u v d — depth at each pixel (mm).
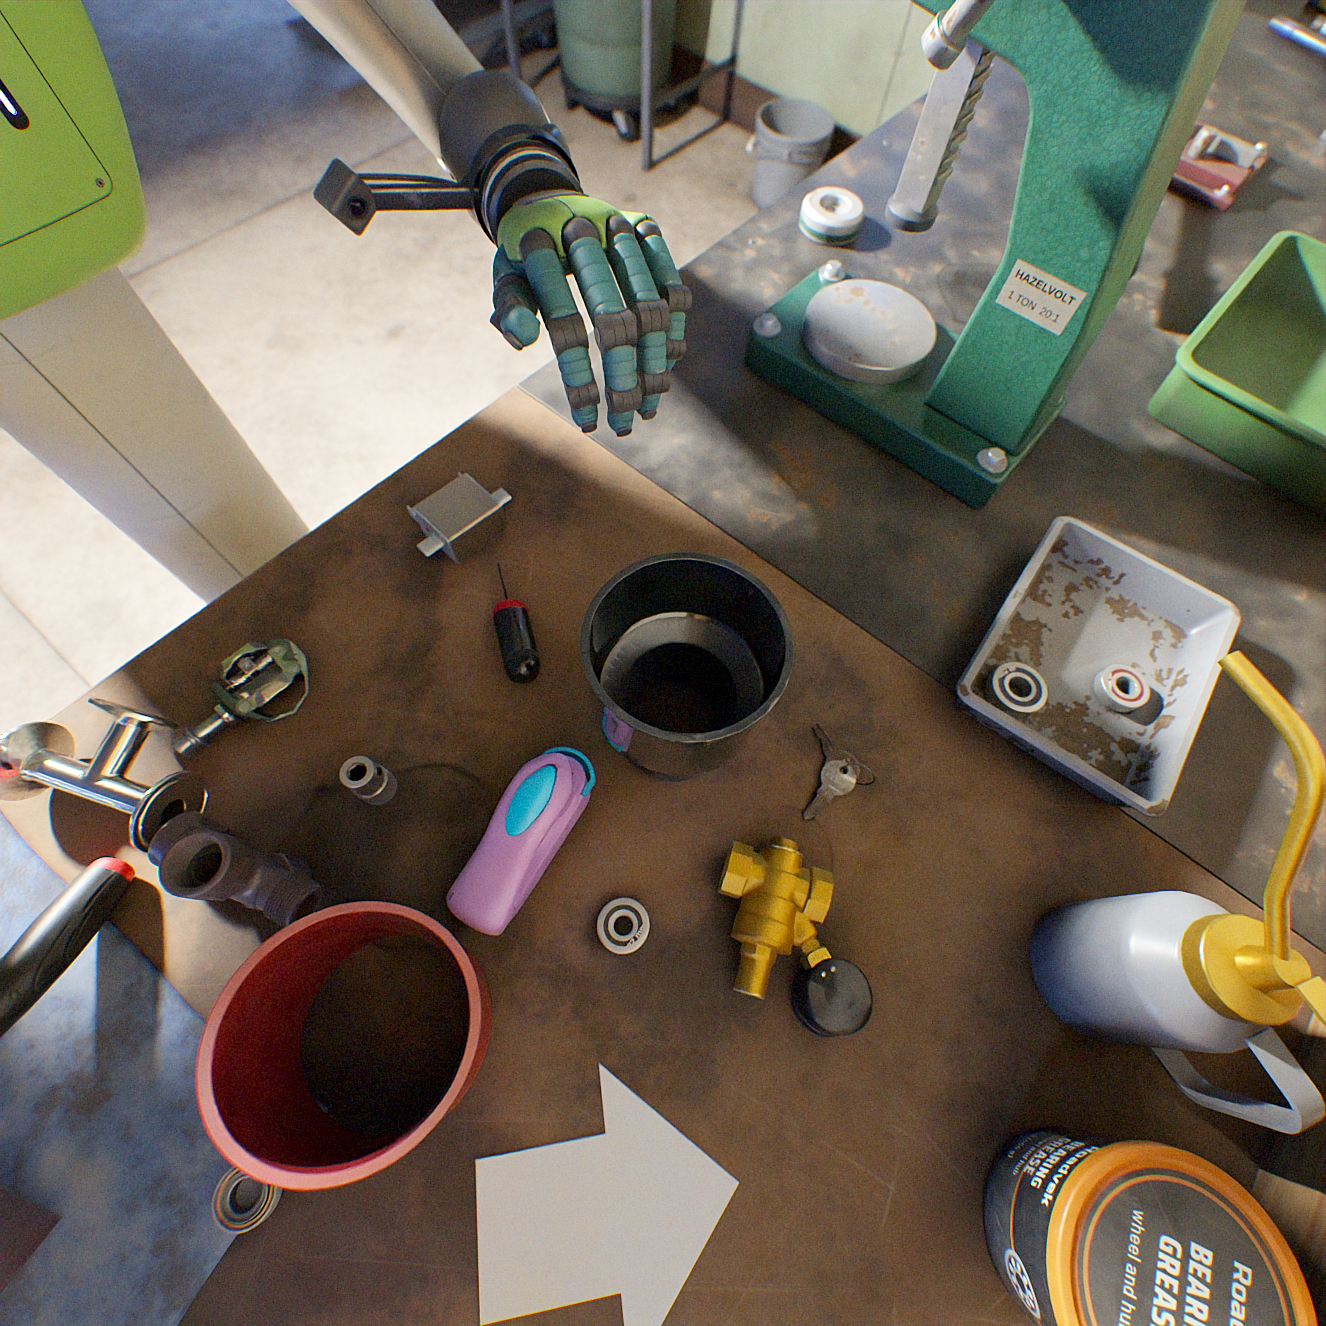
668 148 2353
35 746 388
